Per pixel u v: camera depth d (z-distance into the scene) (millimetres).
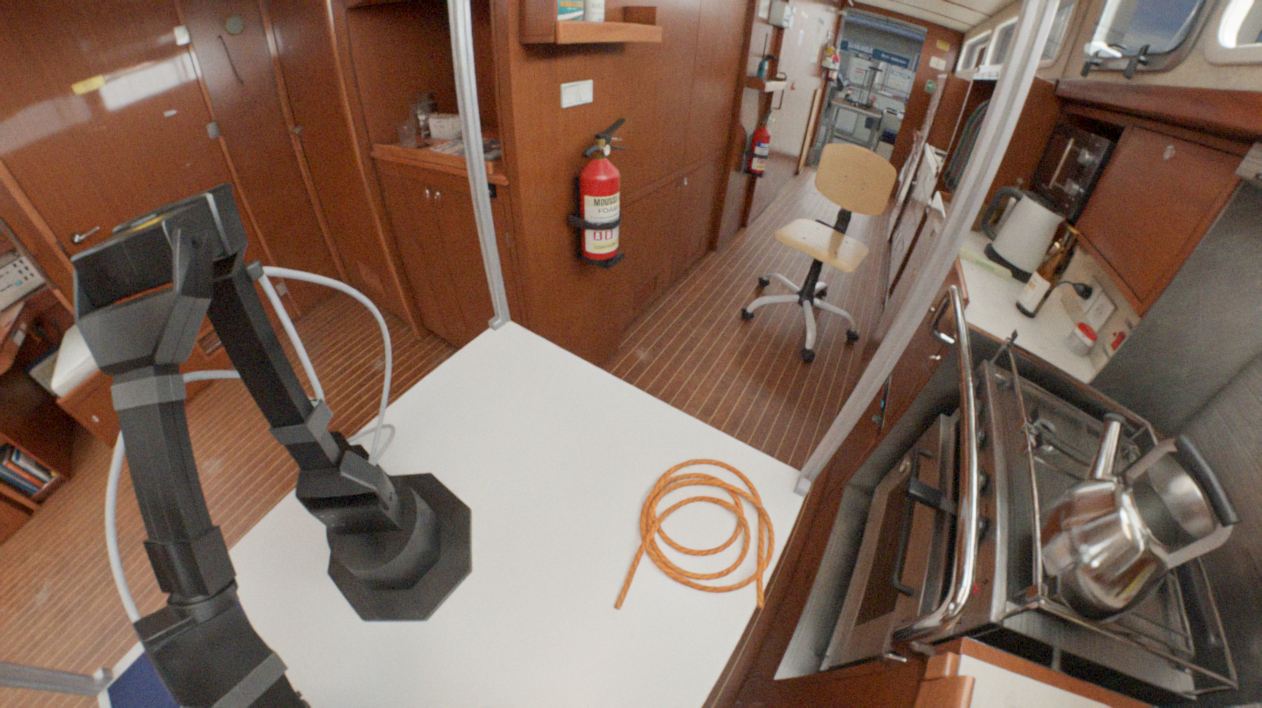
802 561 1058
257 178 1342
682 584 438
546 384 647
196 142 997
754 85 1786
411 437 551
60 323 961
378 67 1001
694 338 1909
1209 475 166
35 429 754
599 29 705
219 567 137
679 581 434
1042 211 702
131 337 110
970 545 273
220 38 866
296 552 395
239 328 207
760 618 1042
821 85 3451
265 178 1380
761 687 720
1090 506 275
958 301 560
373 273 1740
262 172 1352
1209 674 141
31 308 788
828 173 1746
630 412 618
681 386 1690
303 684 283
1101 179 571
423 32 1060
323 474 298
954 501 564
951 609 245
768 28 1719
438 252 1293
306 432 270
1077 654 243
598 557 456
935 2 1860
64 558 639
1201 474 174
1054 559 291
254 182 1337
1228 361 306
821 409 1640
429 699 311
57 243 609
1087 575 247
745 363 1811
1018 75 168
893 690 316
